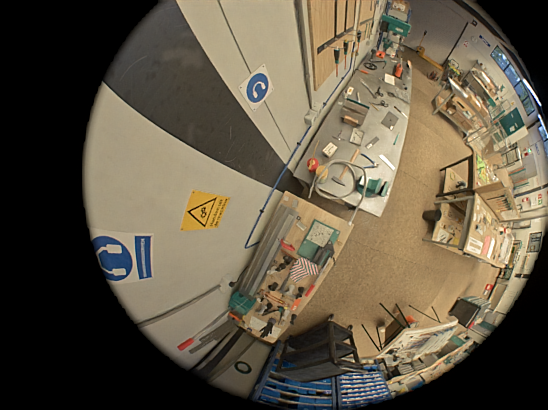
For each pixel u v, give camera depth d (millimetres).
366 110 962
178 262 240
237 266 750
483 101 2055
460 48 1380
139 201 112
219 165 360
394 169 955
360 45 1016
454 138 1964
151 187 146
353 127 1052
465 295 961
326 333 1075
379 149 999
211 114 250
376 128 1046
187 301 247
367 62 1308
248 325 656
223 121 299
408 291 1346
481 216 763
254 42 224
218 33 126
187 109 180
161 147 153
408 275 1432
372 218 1701
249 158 494
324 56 556
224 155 361
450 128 2028
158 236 168
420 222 1634
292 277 805
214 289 466
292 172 1089
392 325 1003
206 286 412
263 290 766
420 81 2399
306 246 864
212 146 301
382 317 1245
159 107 112
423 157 1881
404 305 1268
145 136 105
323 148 1014
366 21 684
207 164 310
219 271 527
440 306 1080
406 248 1556
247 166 503
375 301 1363
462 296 986
